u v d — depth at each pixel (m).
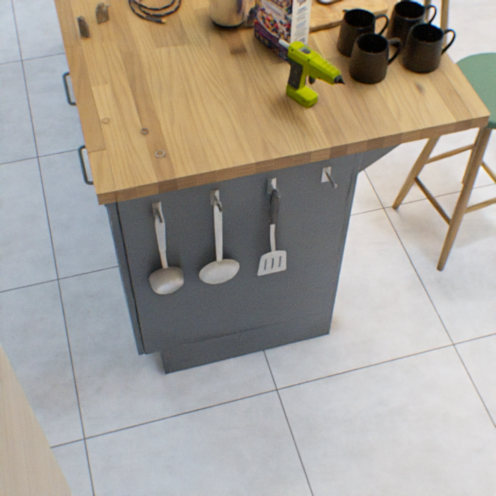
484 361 2.476
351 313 2.582
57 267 2.686
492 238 2.782
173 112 1.848
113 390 2.401
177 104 1.865
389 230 2.800
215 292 2.153
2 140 3.061
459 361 2.475
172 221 1.864
